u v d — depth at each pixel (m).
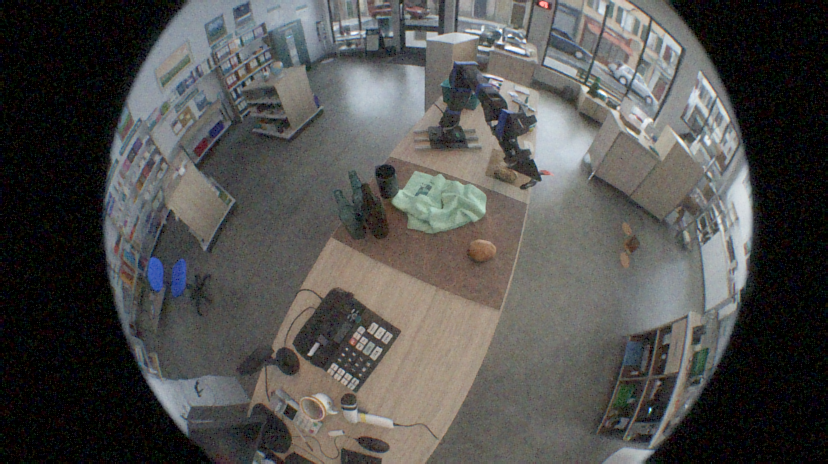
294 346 0.523
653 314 1.306
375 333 0.607
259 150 2.572
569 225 1.943
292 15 2.856
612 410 0.762
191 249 1.655
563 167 2.379
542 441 0.858
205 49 1.316
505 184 0.956
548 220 1.971
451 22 3.322
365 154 2.395
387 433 0.439
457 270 0.750
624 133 1.536
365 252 0.779
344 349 0.561
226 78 2.238
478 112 1.265
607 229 1.918
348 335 0.590
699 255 1.562
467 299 0.700
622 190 2.090
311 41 4.064
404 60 4.160
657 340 0.754
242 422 0.188
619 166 1.885
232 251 1.715
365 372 0.537
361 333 0.595
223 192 1.891
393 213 0.866
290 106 2.269
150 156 1.102
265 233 1.851
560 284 1.634
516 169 0.601
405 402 0.511
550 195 2.134
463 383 0.548
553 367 1.256
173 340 0.864
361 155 2.387
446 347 0.616
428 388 0.541
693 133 1.517
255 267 1.653
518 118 0.507
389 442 0.417
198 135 2.363
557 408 1.034
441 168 0.996
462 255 0.779
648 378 0.597
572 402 1.034
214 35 1.279
